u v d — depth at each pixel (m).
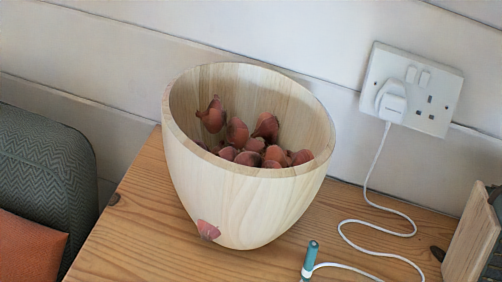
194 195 0.546
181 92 0.651
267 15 0.695
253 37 0.714
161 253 0.592
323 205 0.730
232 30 0.717
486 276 0.551
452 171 0.737
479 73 0.660
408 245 0.693
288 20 0.692
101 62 0.790
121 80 0.797
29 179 0.638
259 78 0.713
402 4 0.645
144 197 0.665
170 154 0.556
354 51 0.690
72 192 0.651
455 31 0.643
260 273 0.599
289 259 0.628
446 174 0.742
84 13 0.759
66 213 0.660
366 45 0.682
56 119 0.864
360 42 0.682
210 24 0.720
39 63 0.818
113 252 0.576
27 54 0.815
